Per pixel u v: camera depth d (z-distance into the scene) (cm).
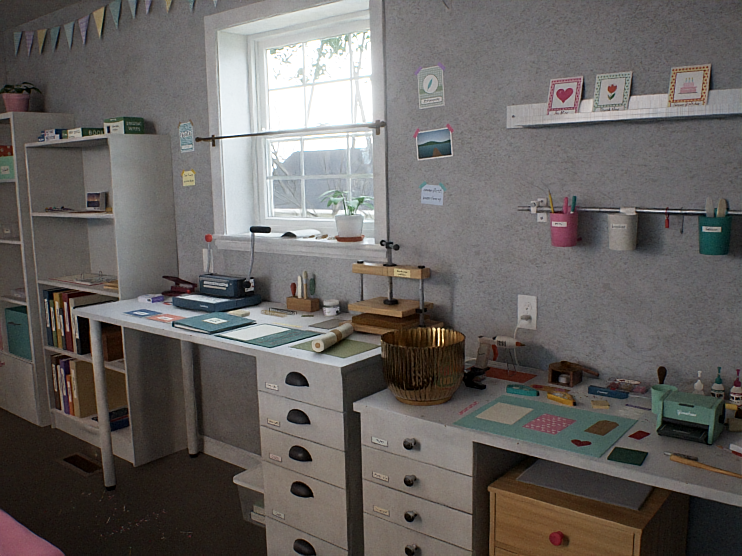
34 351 391.9
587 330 218.5
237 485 319.2
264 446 233.1
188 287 331.4
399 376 194.5
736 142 184.2
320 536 221.2
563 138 215.4
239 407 335.9
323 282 289.1
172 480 325.4
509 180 229.1
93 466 342.5
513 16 220.5
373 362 215.2
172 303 303.5
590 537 164.8
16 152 375.6
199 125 327.8
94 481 324.9
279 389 224.4
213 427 351.7
